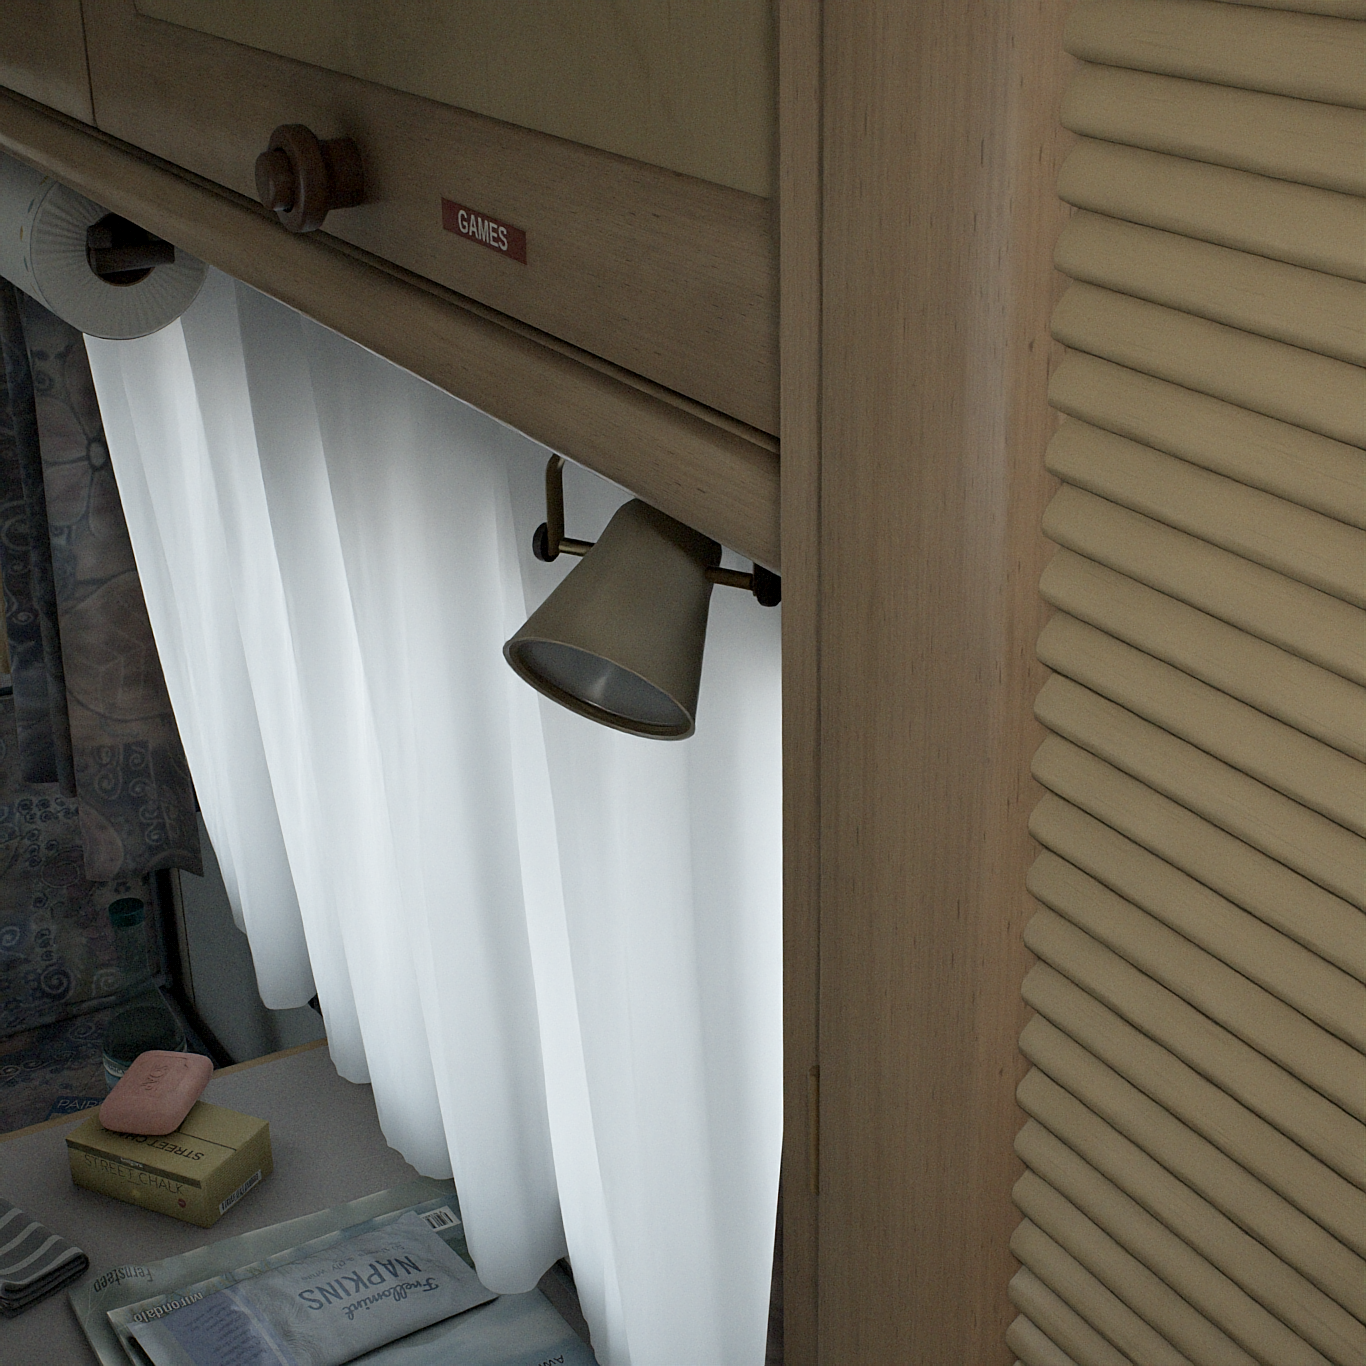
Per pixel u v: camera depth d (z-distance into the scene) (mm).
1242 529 345
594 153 609
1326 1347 366
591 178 604
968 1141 447
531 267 643
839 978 482
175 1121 1693
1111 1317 423
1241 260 335
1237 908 368
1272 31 319
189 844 2029
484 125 663
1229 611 351
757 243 534
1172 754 373
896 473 420
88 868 2026
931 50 382
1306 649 337
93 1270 1624
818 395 467
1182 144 339
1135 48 343
